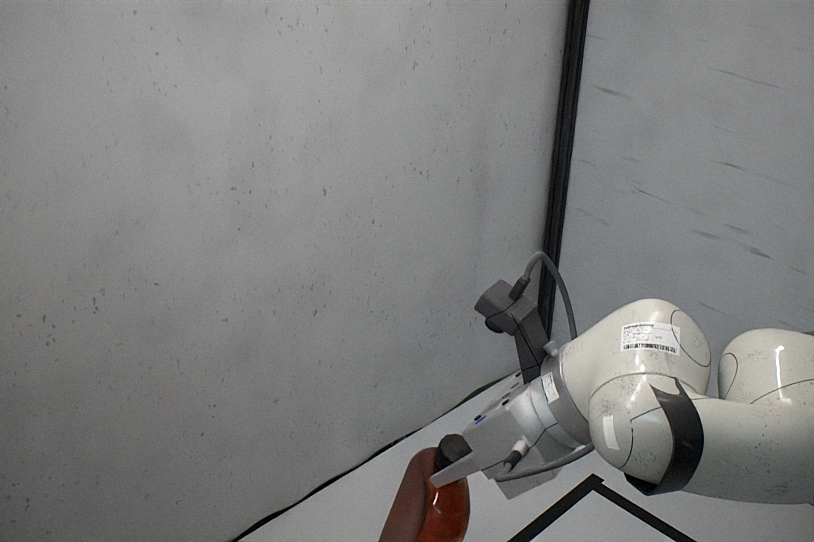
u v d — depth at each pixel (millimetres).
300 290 1123
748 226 1225
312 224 1099
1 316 860
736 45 1155
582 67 1326
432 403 1402
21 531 964
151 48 867
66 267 893
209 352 1054
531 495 1286
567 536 1221
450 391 1428
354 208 1133
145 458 1051
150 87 880
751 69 1152
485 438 688
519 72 1267
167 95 896
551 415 683
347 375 1241
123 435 1018
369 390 1289
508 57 1242
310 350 1177
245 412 1138
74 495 997
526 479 683
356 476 1310
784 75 1126
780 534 1236
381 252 1204
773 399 615
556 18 1276
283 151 1023
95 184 883
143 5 846
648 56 1247
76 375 946
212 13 903
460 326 1385
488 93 1240
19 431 918
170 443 1065
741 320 1278
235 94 957
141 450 1043
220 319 1050
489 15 1183
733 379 651
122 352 976
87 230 895
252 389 1133
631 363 623
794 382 620
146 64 869
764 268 1226
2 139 803
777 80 1134
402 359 1319
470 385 1474
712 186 1241
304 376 1185
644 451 602
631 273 1381
